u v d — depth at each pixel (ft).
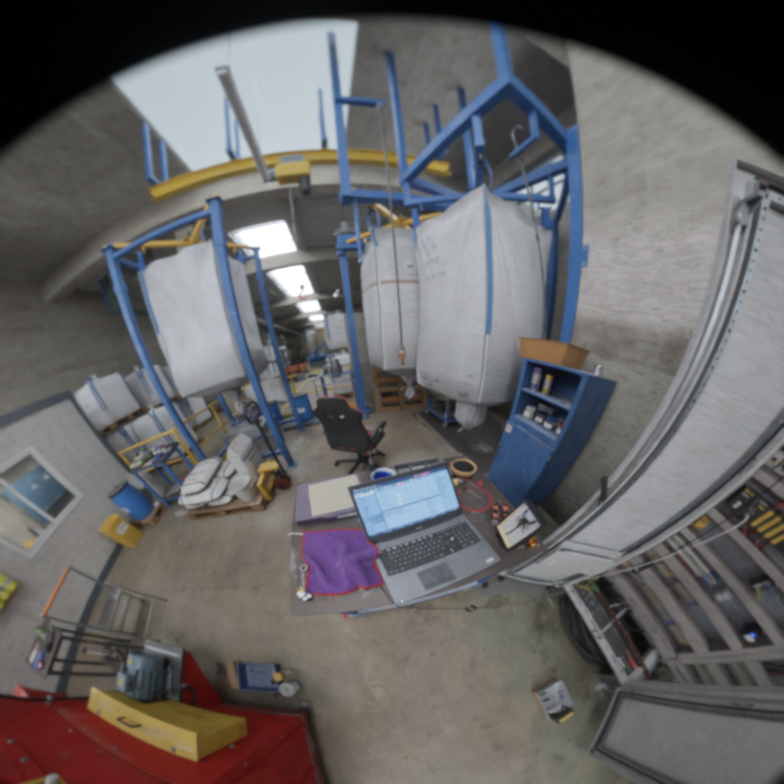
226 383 5.610
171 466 9.773
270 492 6.625
